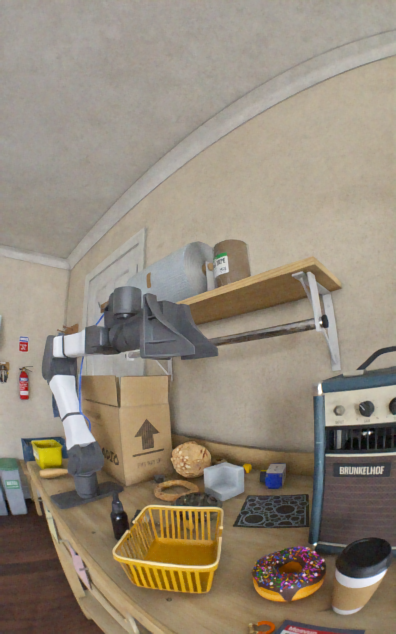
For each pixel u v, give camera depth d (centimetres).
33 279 216.3
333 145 67.0
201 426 93.9
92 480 50.5
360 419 27.4
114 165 129.2
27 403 188.9
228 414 86.0
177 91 85.2
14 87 59.7
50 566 77.7
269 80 77.7
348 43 48.3
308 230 73.2
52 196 144.9
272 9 41.1
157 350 38.3
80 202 157.7
